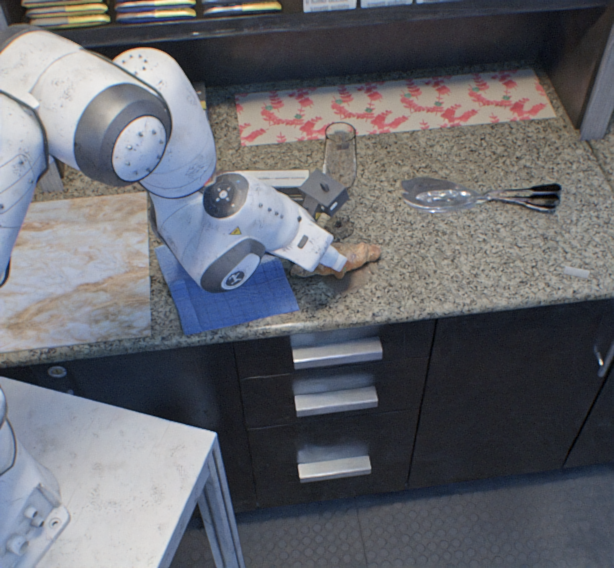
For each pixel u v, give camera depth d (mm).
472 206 1531
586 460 2014
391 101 1714
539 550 2012
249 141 1636
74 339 1339
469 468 1950
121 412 1219
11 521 1030
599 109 1586
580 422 1845
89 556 1087
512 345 1551
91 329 1352
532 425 1822
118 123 761
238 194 1102
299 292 1406
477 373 1612
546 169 1595
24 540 1038
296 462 1796
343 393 1582
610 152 1626
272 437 1693
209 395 1533
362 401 1572
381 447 1799
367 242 1477
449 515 2064
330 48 1708
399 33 1704
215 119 1677
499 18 1711
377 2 1398
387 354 1512
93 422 1208
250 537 2026
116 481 1152
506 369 1616
